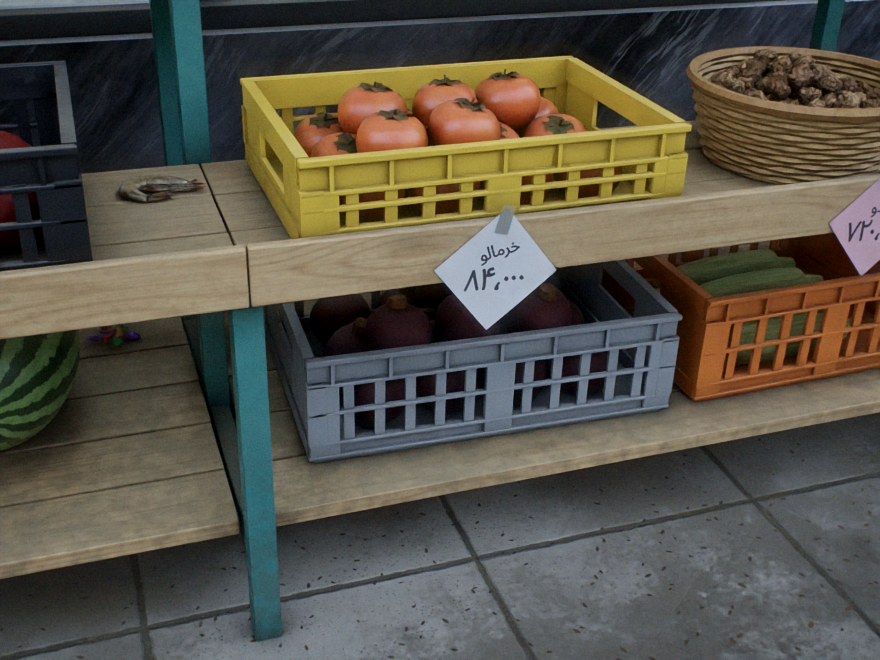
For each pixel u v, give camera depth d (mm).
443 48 1713
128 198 1127
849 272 1660
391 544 1368
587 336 1291
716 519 1430
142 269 941
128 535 1143
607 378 1327
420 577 1316
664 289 1425
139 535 1144
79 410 1348
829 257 1698
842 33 1946
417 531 1392
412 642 1222
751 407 1397
